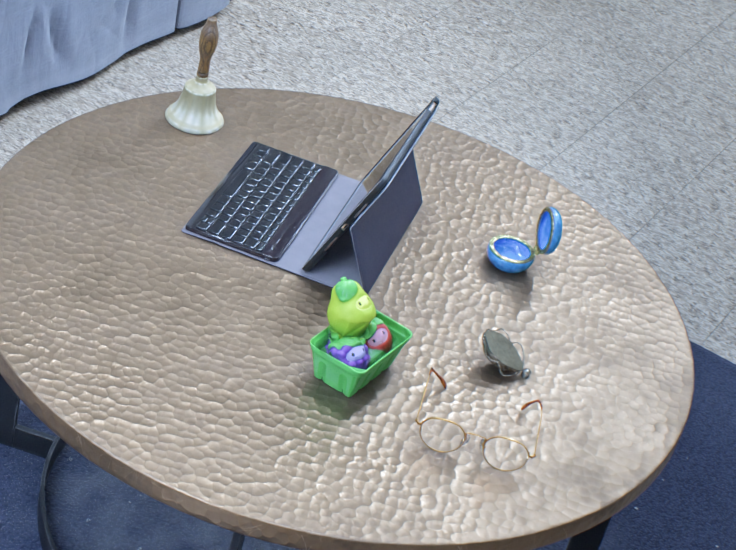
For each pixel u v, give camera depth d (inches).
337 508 73.36
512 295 87.57
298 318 83.76
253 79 137.34
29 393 77.22
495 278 88.59
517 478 76.31
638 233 126.46
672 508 101.99
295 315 83.92
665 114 141.72
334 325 79.37
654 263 123.52
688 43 152.98
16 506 95.48
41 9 124.46
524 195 95.42
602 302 88.08
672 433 80.20
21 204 88.54
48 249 85.71
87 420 75.90
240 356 80.84
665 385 83.11
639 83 145.51
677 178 133.61
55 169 91.52
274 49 141.77
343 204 92.17
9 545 93.02
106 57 133.47
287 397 78.87
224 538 95.49
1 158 123.64
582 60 147.48
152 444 75.17
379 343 80.16
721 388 112.13
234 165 93.47
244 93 100.43
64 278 83.97
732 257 125.51
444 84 140.77
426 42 146.28
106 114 96.62
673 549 99.11
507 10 153.29
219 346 81.25
